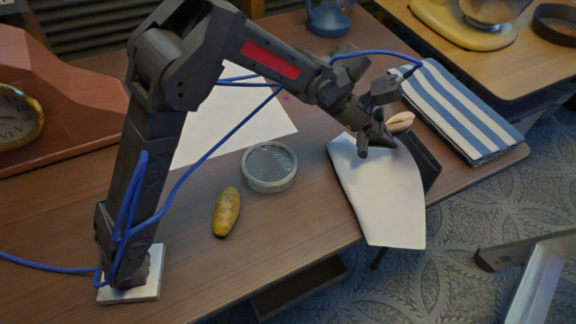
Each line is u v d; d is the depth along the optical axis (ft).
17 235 2.065
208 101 2.847
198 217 2.197
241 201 2.285
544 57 3.481
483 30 3.485
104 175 2.354
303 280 4.441
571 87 5.712
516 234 5.024
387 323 4.190
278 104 2.868
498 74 3.273
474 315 4.301
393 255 4.727
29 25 2.797
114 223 1.537
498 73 3.282
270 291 4.335
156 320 1.819
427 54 6.168
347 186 2.295
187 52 1.122
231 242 2.105
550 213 5.274
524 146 2.721
